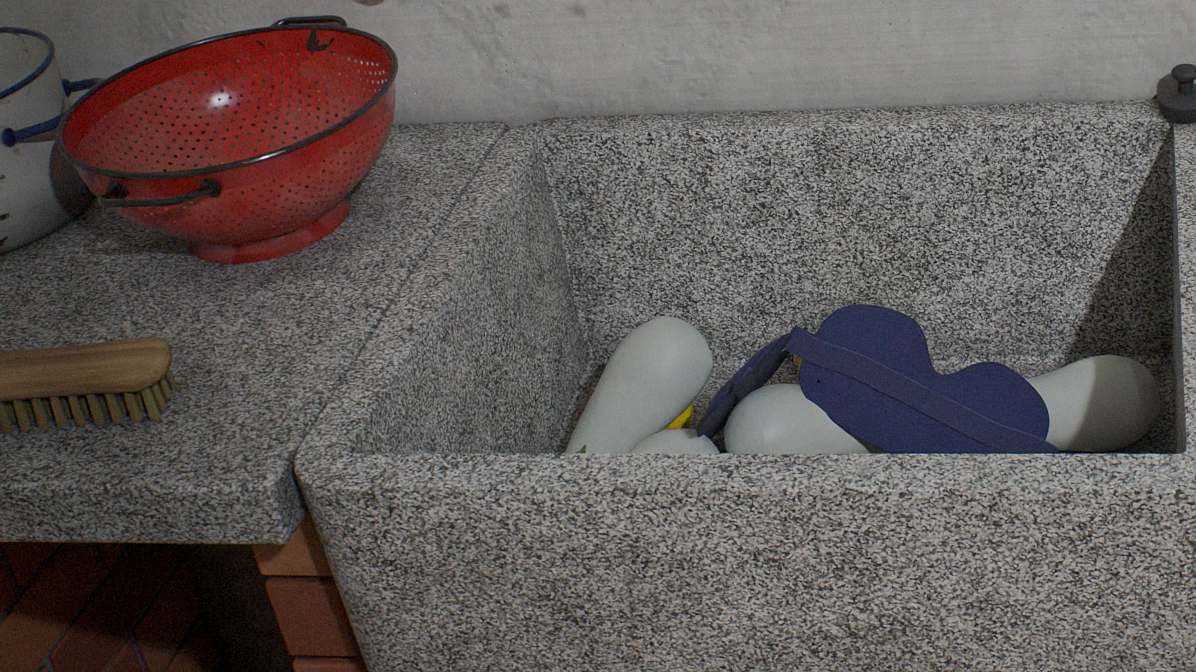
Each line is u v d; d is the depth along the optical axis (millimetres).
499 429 1402
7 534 1173
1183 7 1430
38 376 1186
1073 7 1444
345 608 1193
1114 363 1411
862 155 1486
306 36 1486
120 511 1150
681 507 1089
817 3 1469
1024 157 1468
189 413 1204
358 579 1156
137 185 1280
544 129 1527
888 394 1402
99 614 1708
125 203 1247
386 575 1150
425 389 1271
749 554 1102
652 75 1524
